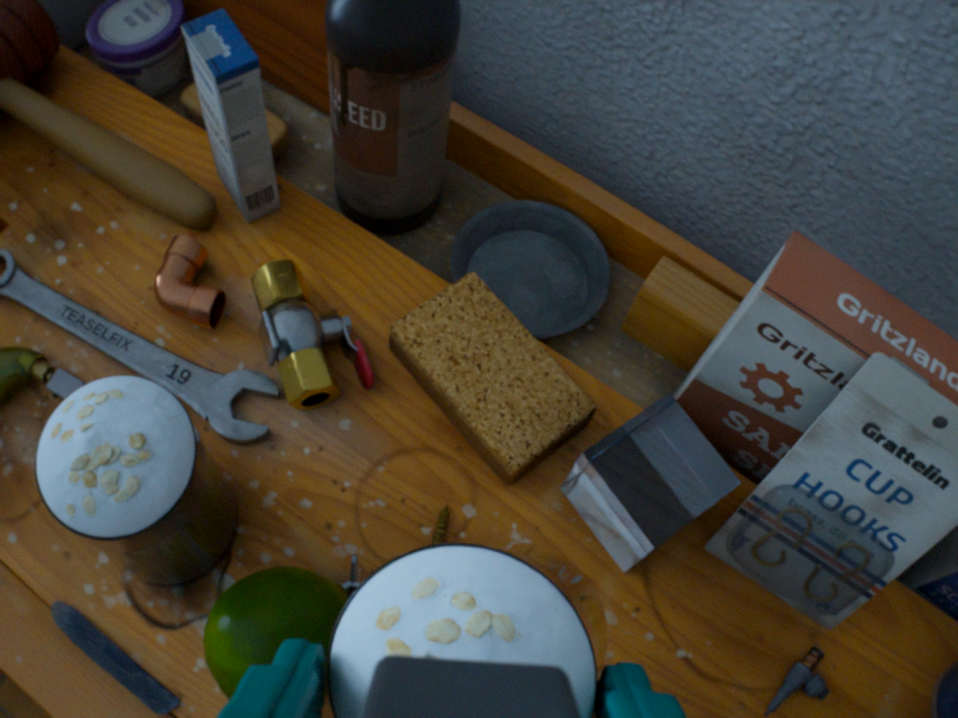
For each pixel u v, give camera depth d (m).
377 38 0.404
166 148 0.525
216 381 0.460
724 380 0.438
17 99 0.480
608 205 0.553
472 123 0.566
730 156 0.510
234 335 0.479
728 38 0.440
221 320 0.482
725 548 0.459
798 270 0.374
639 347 0.565
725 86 0.468
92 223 0.496
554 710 0.115
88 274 0.482
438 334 0.465
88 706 0.388
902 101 0.401
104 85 0.540
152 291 0.483
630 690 0.201
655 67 0.489
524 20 0.514
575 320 0.551
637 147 0.555
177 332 0.475
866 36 0.386
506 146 0.562
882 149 0.434
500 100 0.591
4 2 0.475
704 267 0.545
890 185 0.451
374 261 0.511
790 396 0.414
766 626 0.455
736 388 0.437
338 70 0.437
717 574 0.463
